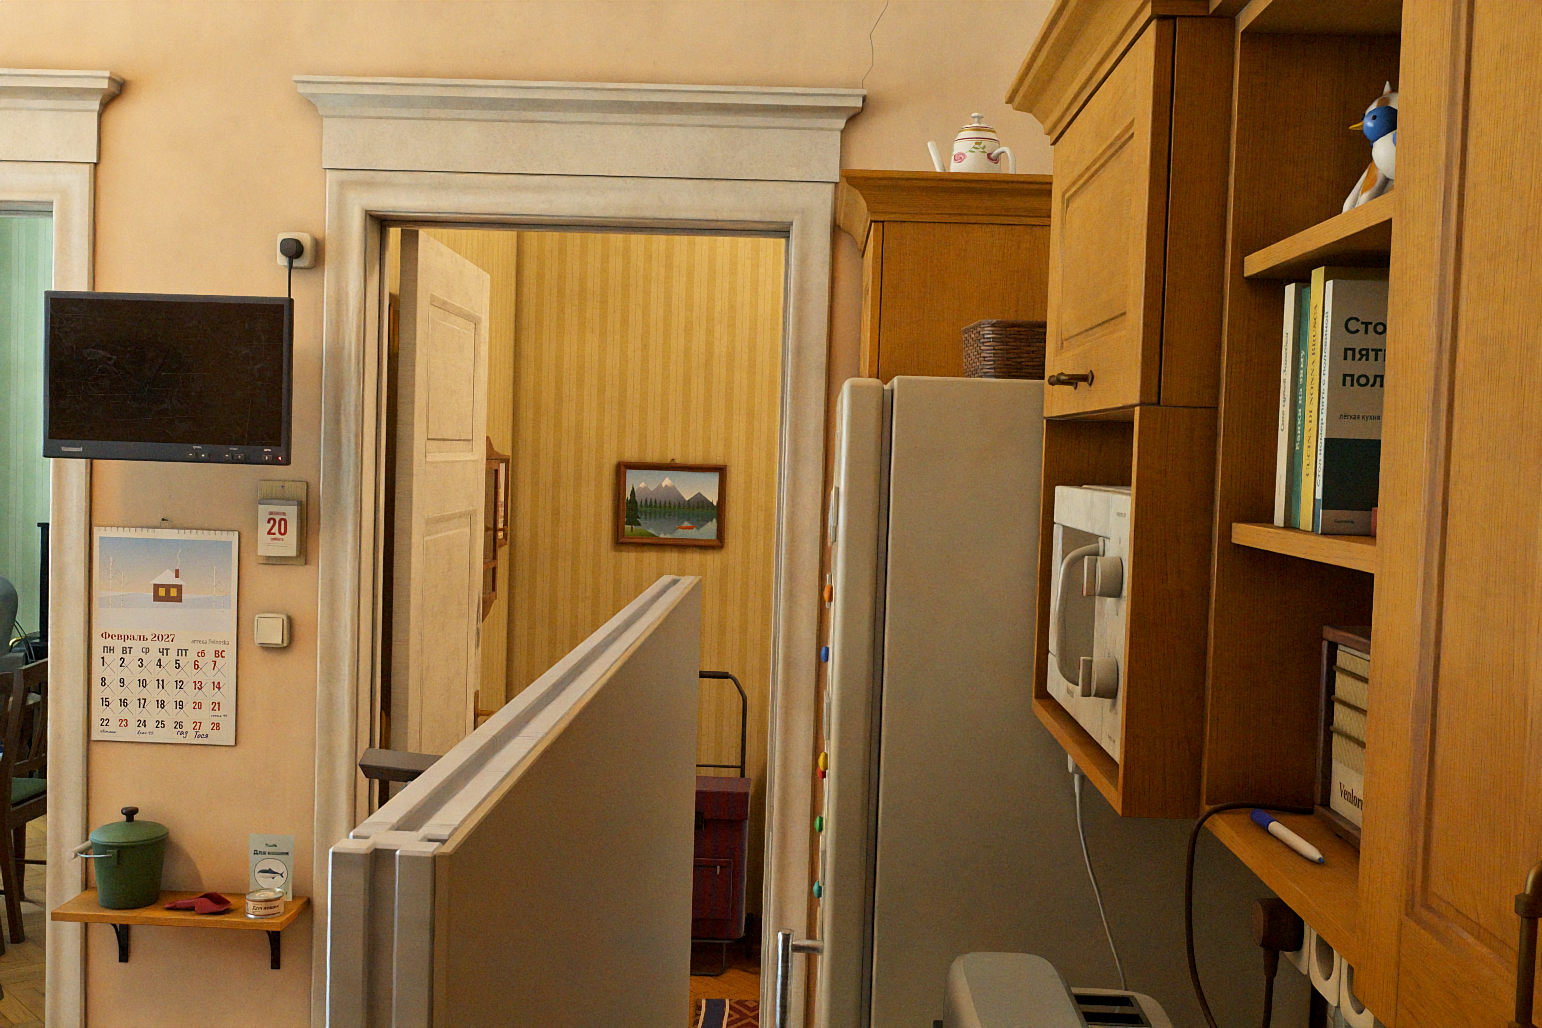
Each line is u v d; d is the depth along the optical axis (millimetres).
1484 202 766
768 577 5315
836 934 1957
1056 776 1939
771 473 5298
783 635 3047
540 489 5325
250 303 2861
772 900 3074
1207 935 1942
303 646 3093
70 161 3050
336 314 3048
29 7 3051
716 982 4958
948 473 1926
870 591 1937
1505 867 718
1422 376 833
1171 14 1315
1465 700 768
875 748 1957
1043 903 1947
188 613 3091
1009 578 1929
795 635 3050
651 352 5291
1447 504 815
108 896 2982
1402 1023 830
